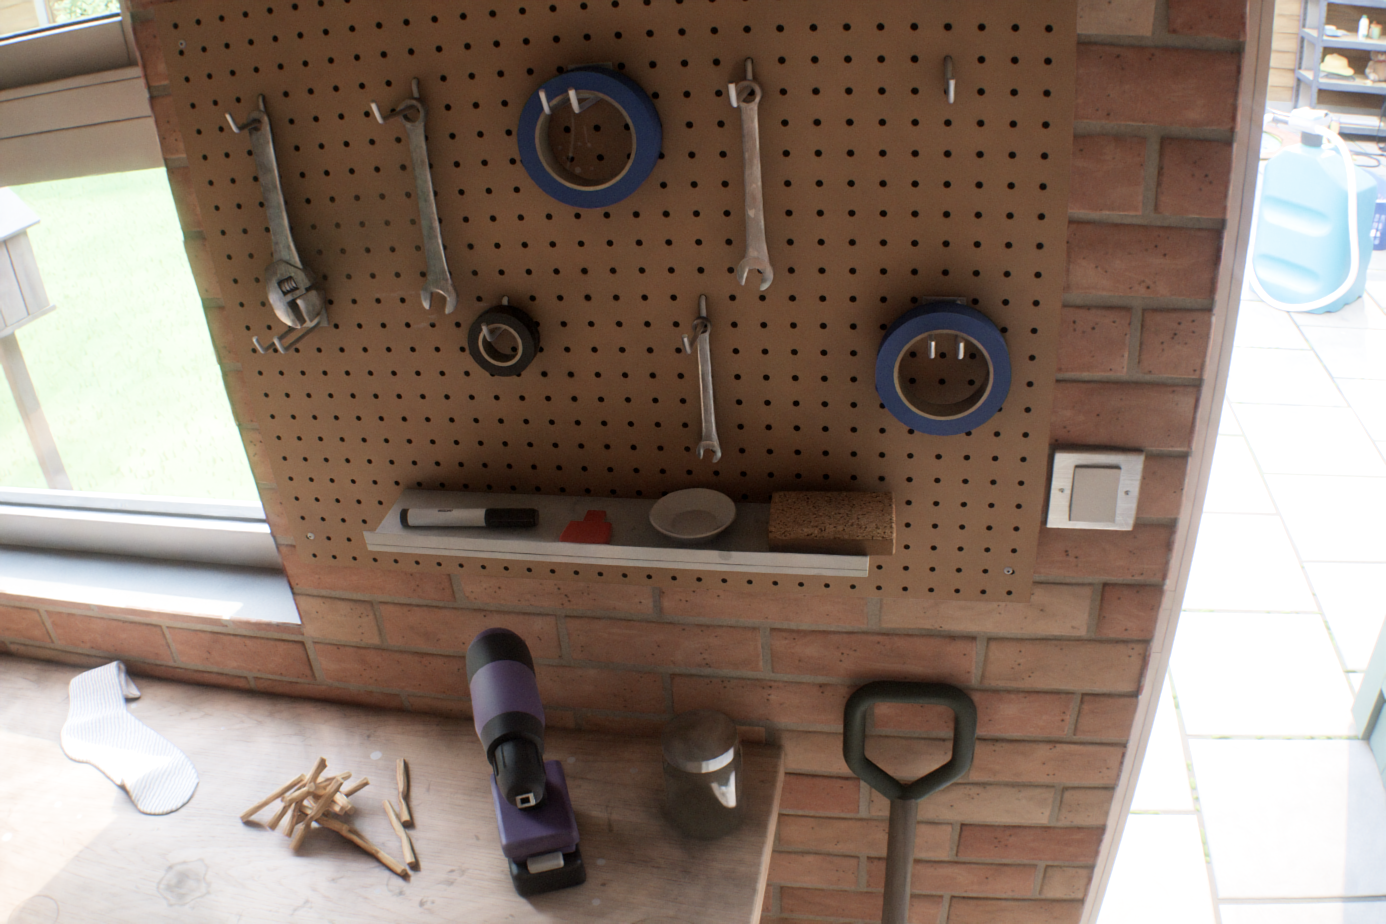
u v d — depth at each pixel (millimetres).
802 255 904
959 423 916
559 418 1034
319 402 1077
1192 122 803
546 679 1258
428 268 947
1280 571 2763
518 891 1069
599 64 845
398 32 860
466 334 1004
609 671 1234
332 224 967
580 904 1066
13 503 1483
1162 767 2239
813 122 843
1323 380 3646
